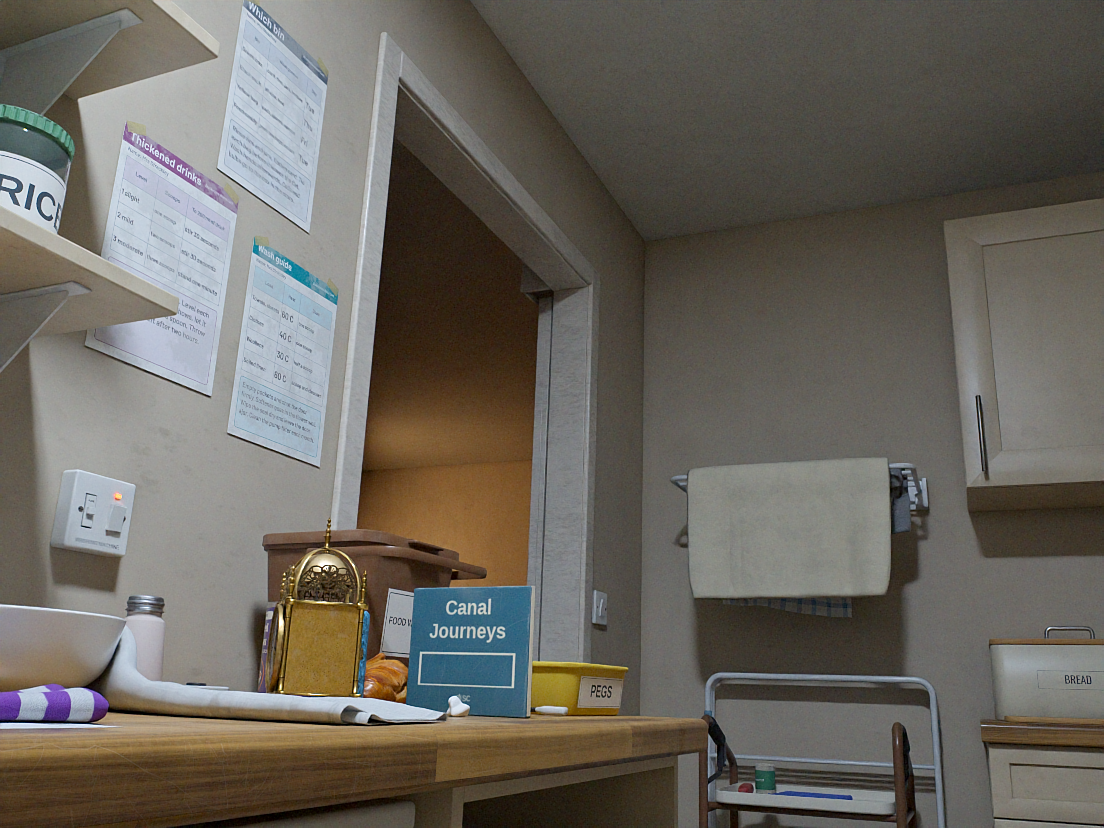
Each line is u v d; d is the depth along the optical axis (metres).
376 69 1.756
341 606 0.885
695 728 1.173
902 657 2.580
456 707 0.876
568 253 2.539
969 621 2.539
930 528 2.641
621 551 2.781
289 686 0.851
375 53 1.757
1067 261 2.387
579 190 2.696
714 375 3.015
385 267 3.523
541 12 2.172
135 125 1.213
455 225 3.186
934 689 2.460
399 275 3.587
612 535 2.721
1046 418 2.308
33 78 1.012
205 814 0.431
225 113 1.371
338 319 1.587
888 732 2.544
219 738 0.448
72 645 0.595
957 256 2.492
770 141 2.639
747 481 2.507
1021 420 2.330
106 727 0.436
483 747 0.675
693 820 2.678
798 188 2.874
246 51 1.420
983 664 2.498
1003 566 2.542
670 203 2.991
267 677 0.903
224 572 1.297
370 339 1.644
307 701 0.582
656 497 2.981
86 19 0.984
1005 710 2.240
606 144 2.685
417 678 0.983
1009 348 2.386
